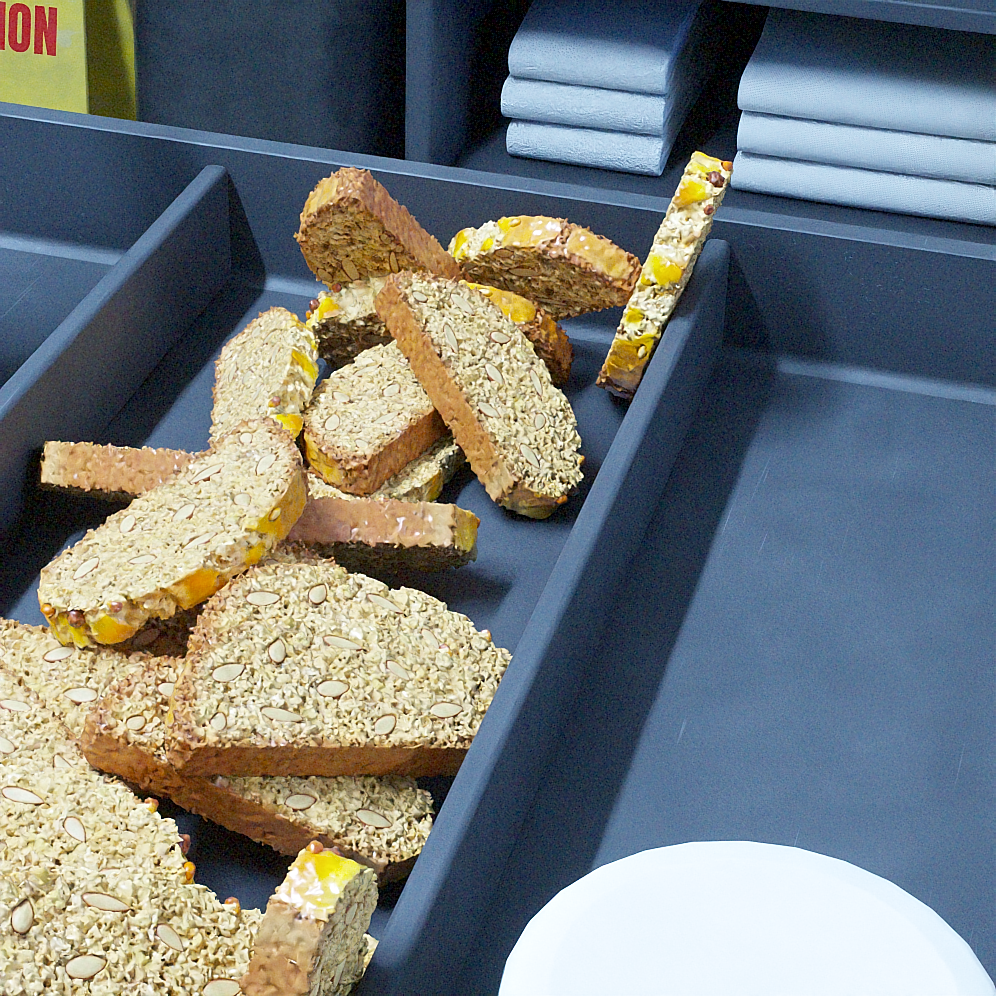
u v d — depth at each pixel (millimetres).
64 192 1015
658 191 2166
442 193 966
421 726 690
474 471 859
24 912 576
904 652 801
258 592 722
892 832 723
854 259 931
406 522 793
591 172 2196
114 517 754
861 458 905
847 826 725
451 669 710
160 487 762
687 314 887
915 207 2118
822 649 801
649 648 799
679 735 760
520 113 2177
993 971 674
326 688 685
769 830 722
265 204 991
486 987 663
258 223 997
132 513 755
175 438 903
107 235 1020
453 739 692
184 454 808
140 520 751
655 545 851
